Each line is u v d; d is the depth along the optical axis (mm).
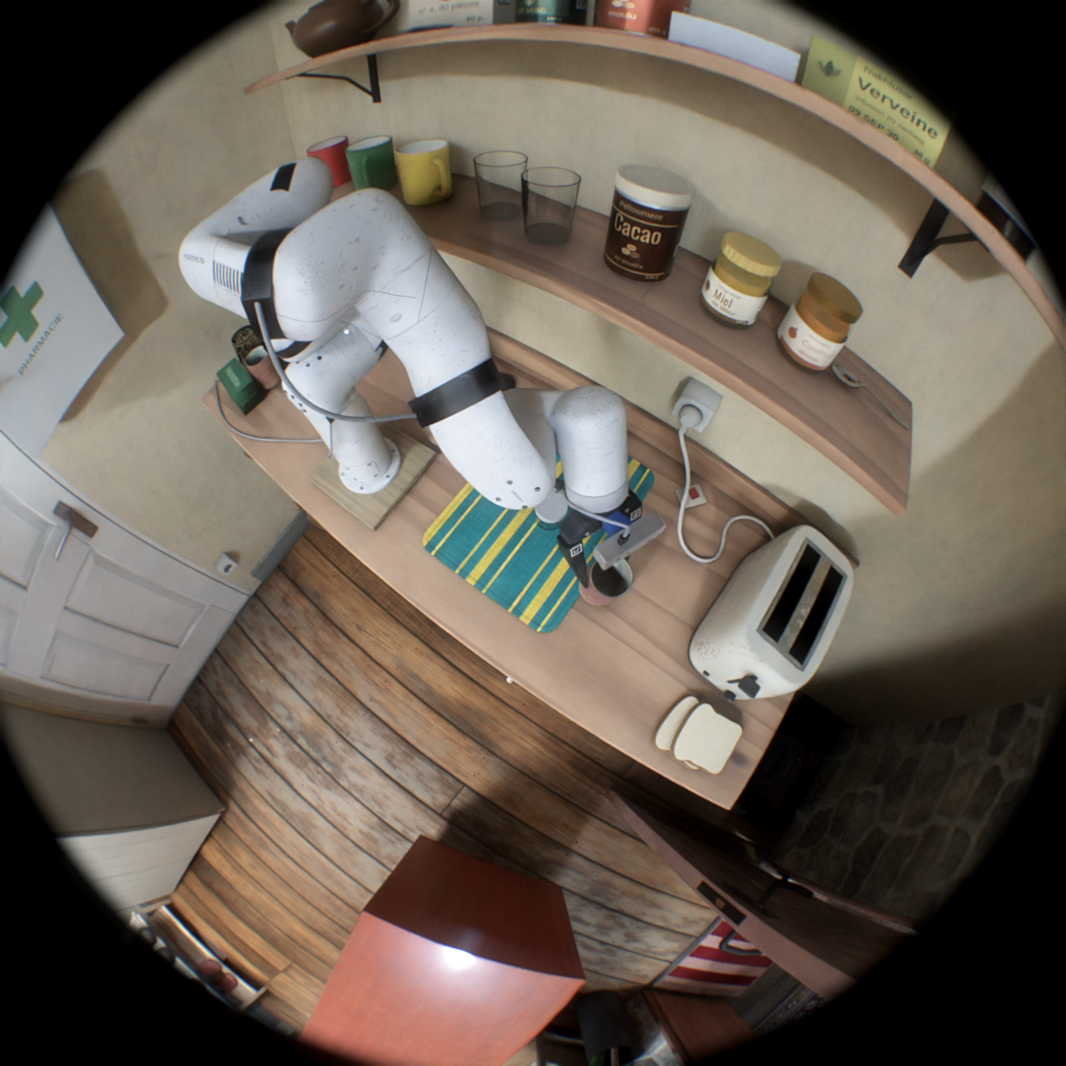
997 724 488
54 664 606
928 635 650
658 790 1304
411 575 736
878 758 984
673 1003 736
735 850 1176
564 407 419
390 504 770
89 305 380
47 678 572
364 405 637
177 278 631
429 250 294
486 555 751
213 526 1182
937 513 470
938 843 422
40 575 532
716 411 687
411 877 774
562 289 431
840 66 101
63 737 557
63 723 605
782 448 644
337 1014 342
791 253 384
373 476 759
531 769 1339
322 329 265
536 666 681
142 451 794
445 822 1244
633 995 857
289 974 765
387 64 375
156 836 687
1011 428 268
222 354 894
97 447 641
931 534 504
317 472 794
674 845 725
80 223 277
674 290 434
